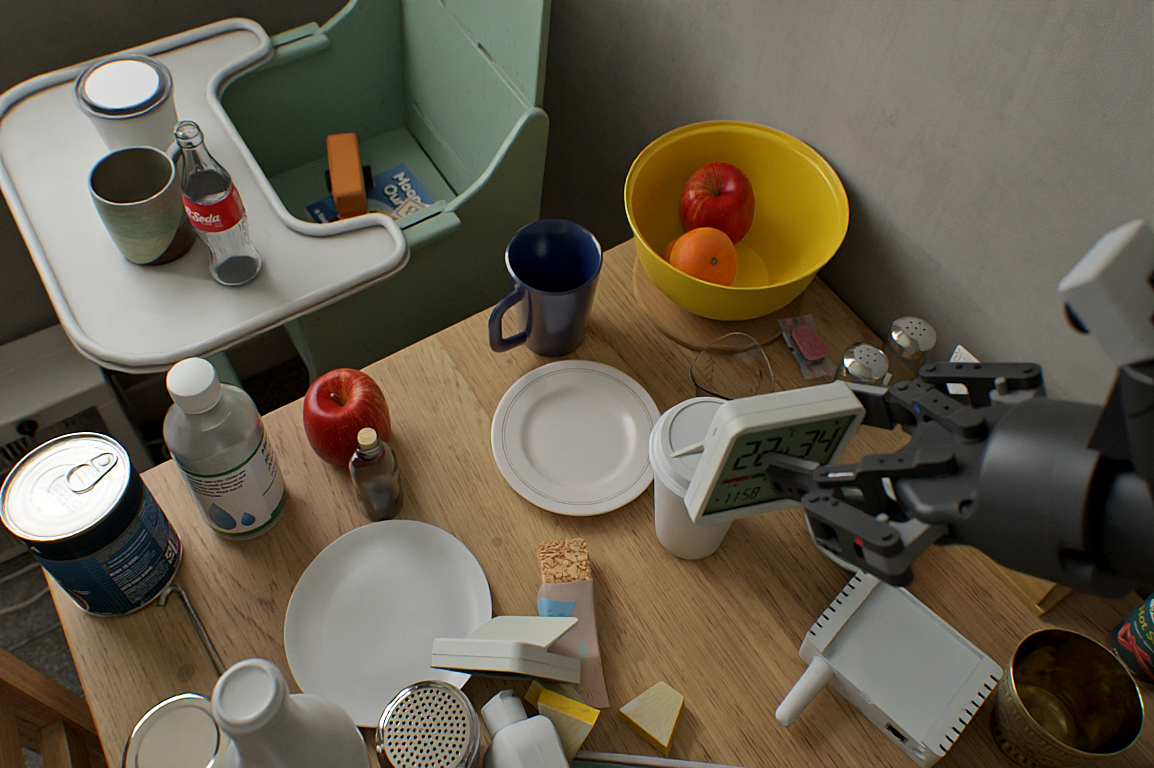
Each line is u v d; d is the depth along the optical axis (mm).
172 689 777
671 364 962
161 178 1057
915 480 475
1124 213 729
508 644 687
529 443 898
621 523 864
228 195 956
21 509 735
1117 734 713
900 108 867
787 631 813
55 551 727
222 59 1236
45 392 1483
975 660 763
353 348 1177
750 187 965
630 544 853
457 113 1274
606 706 769
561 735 701
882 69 867
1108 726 726
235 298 1027
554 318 905
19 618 1605
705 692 783
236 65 1216
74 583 764
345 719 585
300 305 1012
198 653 793
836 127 944
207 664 788
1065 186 760
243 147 1135
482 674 771
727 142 1000
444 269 1171
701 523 571
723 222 956
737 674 792
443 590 816
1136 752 770
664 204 1016
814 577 840
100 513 730
